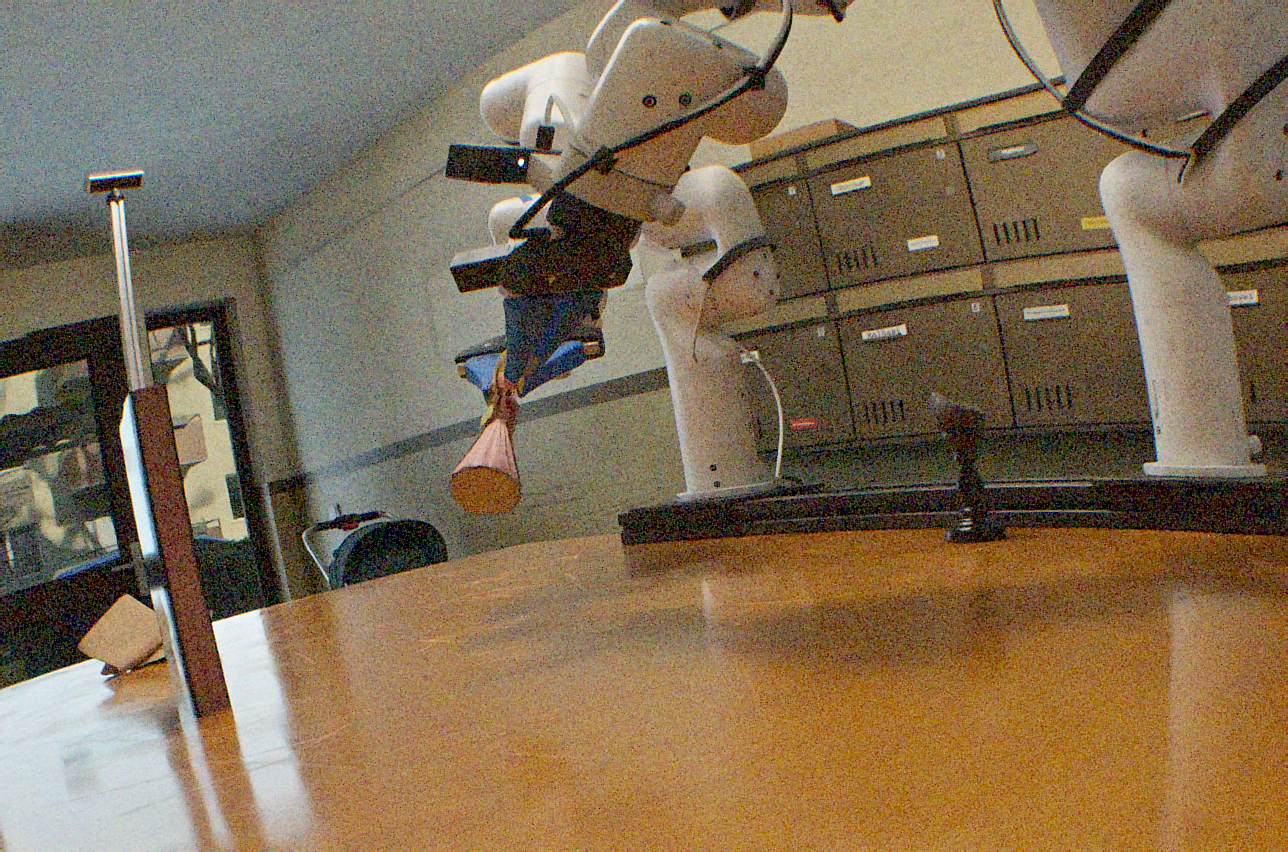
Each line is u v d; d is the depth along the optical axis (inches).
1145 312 27.05
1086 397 61.43
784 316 77.97
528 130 32.91
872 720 12.95
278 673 27.65
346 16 77.04
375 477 143.72
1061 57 23.67
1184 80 21.29
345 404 143.49
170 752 19.60
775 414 82.90
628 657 20.08
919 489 36.17
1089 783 9.47
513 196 102.97
